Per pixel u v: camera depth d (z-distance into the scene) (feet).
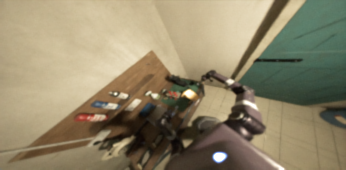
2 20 0.983
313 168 2.550
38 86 1.344
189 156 0.472
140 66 2.643
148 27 2.420
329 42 1.519
